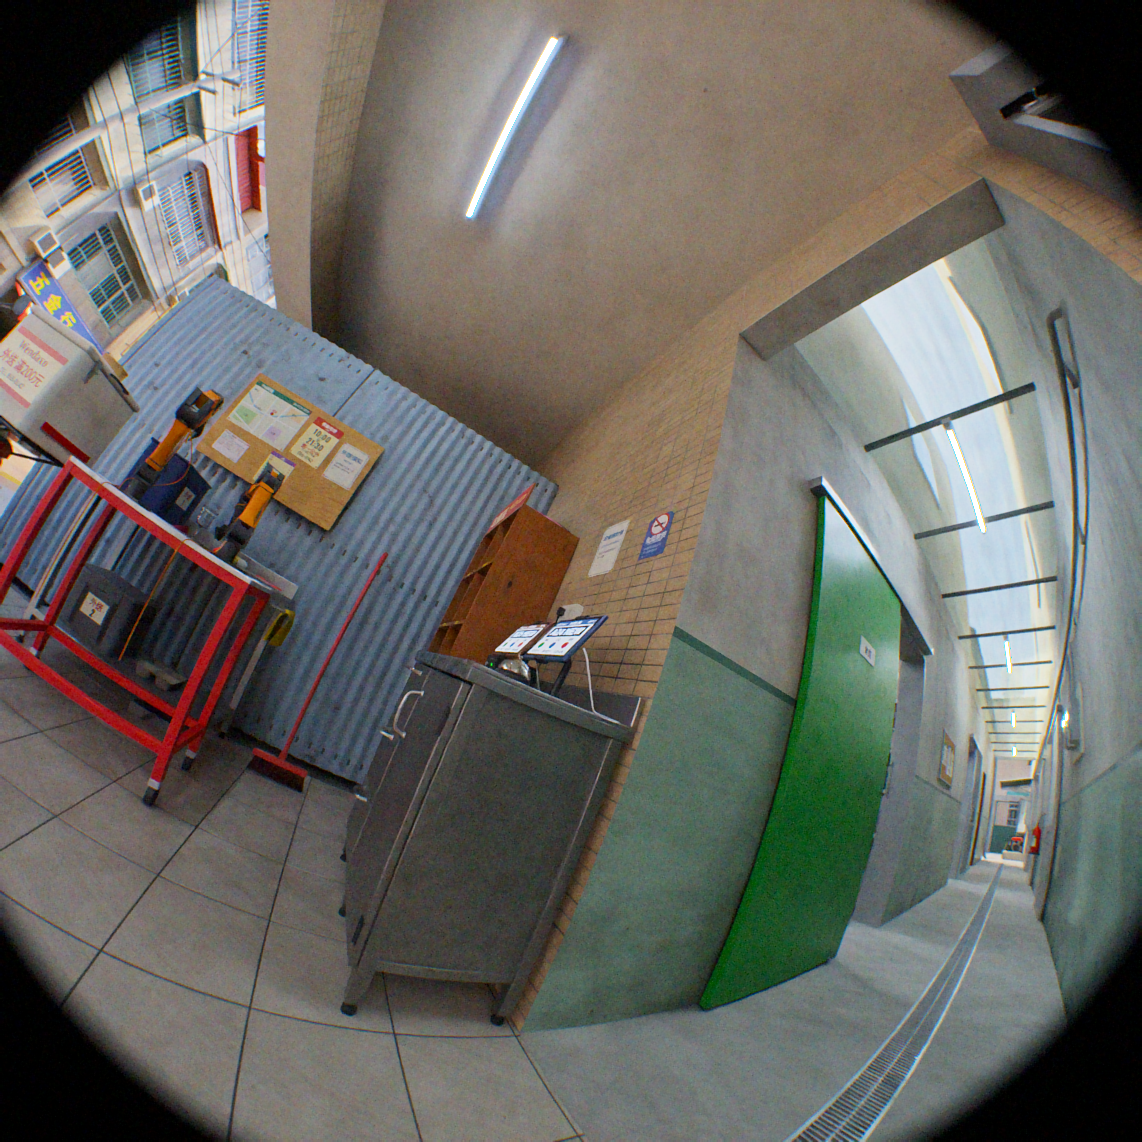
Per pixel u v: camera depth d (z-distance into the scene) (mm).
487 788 723
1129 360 324
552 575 1793
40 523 583
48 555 1047
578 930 706
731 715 1065
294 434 1849
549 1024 604
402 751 885
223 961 396
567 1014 632
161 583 1414
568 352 2750
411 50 981
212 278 1649
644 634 1096
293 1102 203
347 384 2104
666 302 2116
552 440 3781
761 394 1531
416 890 601
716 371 1568
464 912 633
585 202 1687
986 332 1962
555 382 3076
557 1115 341
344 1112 226
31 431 568
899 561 2263
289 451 1825
